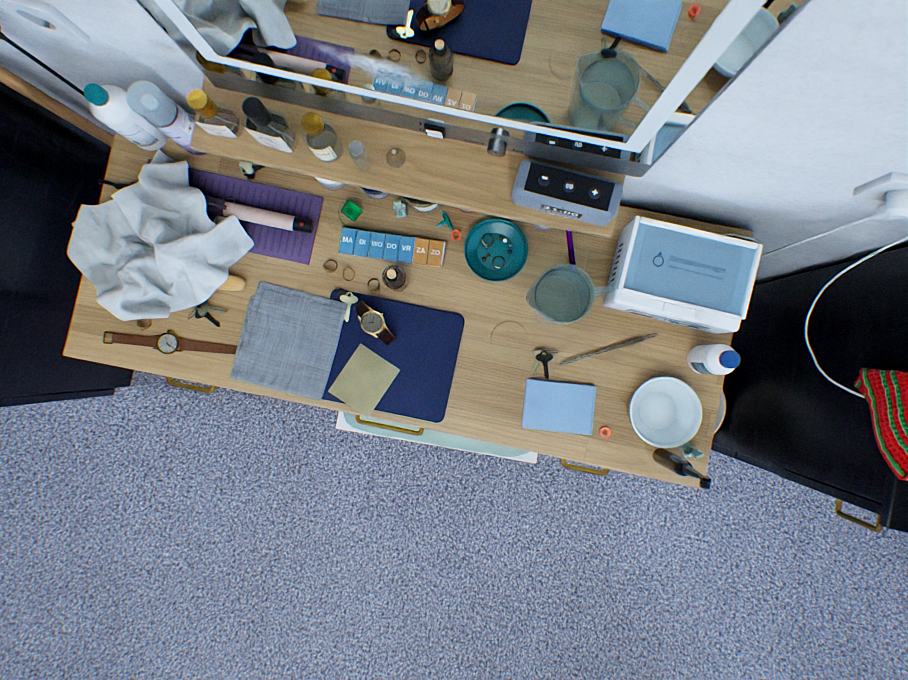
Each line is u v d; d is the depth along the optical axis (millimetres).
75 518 1940
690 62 621
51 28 993
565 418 1189
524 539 1935
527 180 976
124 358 1207
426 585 1931
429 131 934
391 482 1942
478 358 1206
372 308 1205
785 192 1034
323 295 1211
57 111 1327
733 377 1708
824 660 1922
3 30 1089
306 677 1922
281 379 1200
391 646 1925
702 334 1207
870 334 1176
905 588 1930
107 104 1064
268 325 1204
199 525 1938
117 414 1951
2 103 1291
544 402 1190
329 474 1943
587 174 983
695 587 1930
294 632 1926
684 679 1920
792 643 1924
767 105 765
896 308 1123
